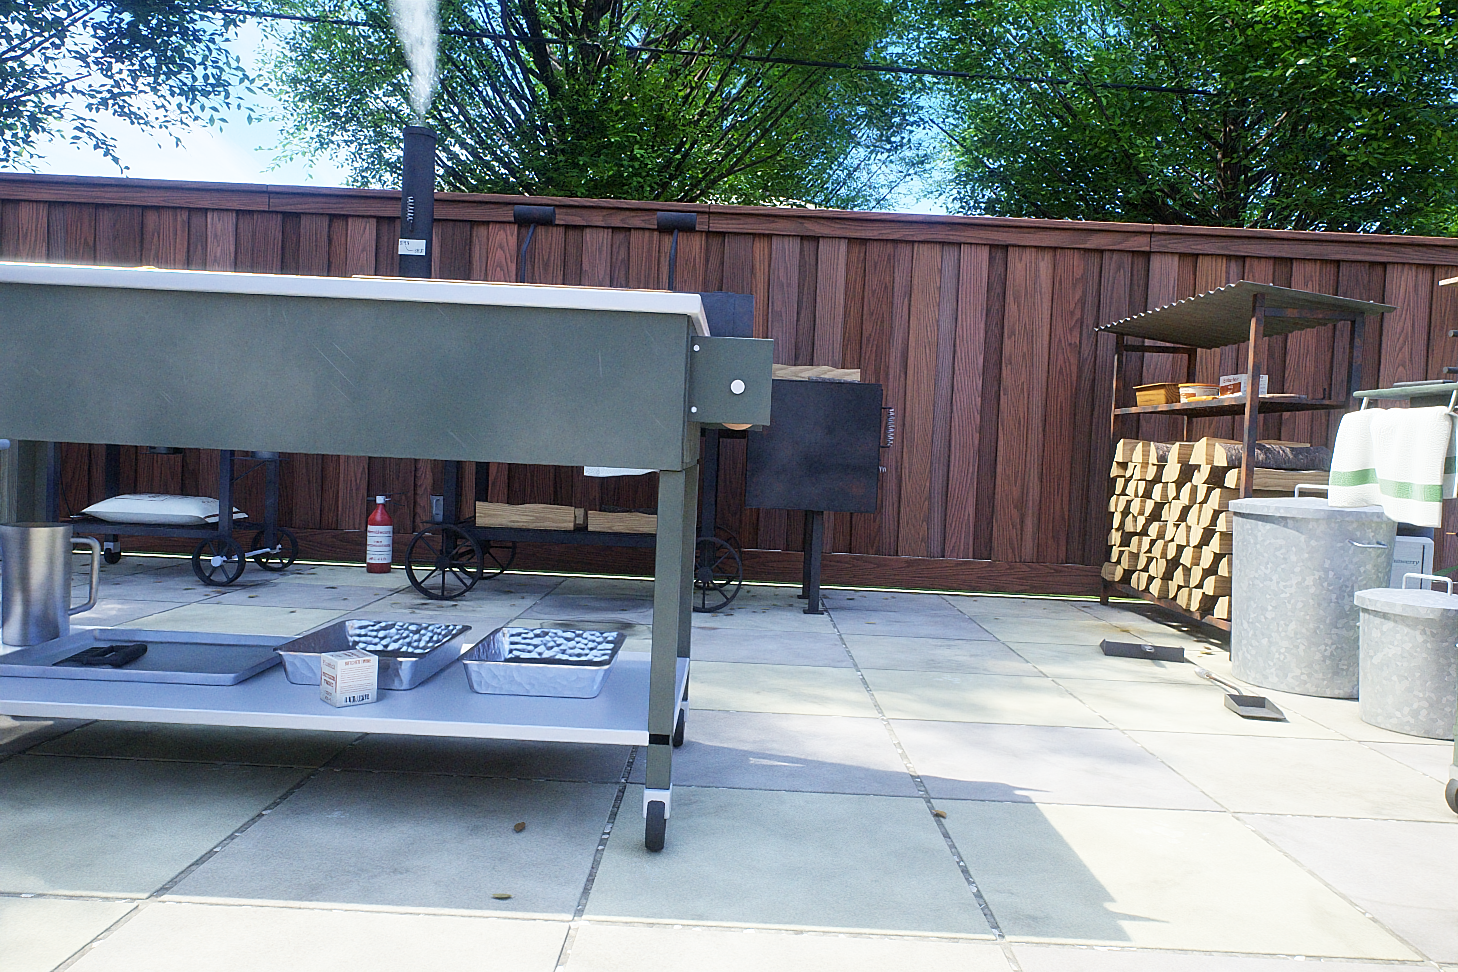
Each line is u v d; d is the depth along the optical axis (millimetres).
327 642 1996
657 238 4922
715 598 4335
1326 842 1803
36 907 1346
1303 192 8529
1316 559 2943
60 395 1598
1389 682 2607
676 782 1961
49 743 2018
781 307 4931
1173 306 3899
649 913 1410
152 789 1793
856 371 4326
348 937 1304
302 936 1301
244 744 2069
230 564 4689
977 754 2238
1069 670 3186
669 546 1610
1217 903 1528
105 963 1215
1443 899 1582
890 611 4216
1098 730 2486
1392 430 2171
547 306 1577
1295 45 8177
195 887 1425
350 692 1685
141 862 1496
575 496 4972
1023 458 4949
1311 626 2959
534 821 1728
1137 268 4933
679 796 1883
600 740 1622
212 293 1590
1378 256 4886
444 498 4007
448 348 1591
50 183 4914
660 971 1257
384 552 4615
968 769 2127
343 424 1596
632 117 9400
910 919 1429
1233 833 1825
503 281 4935
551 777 1956
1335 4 7670
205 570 4463
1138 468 4308
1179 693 2934
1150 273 4915
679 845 1653
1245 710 2728
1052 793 1999
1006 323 4927
